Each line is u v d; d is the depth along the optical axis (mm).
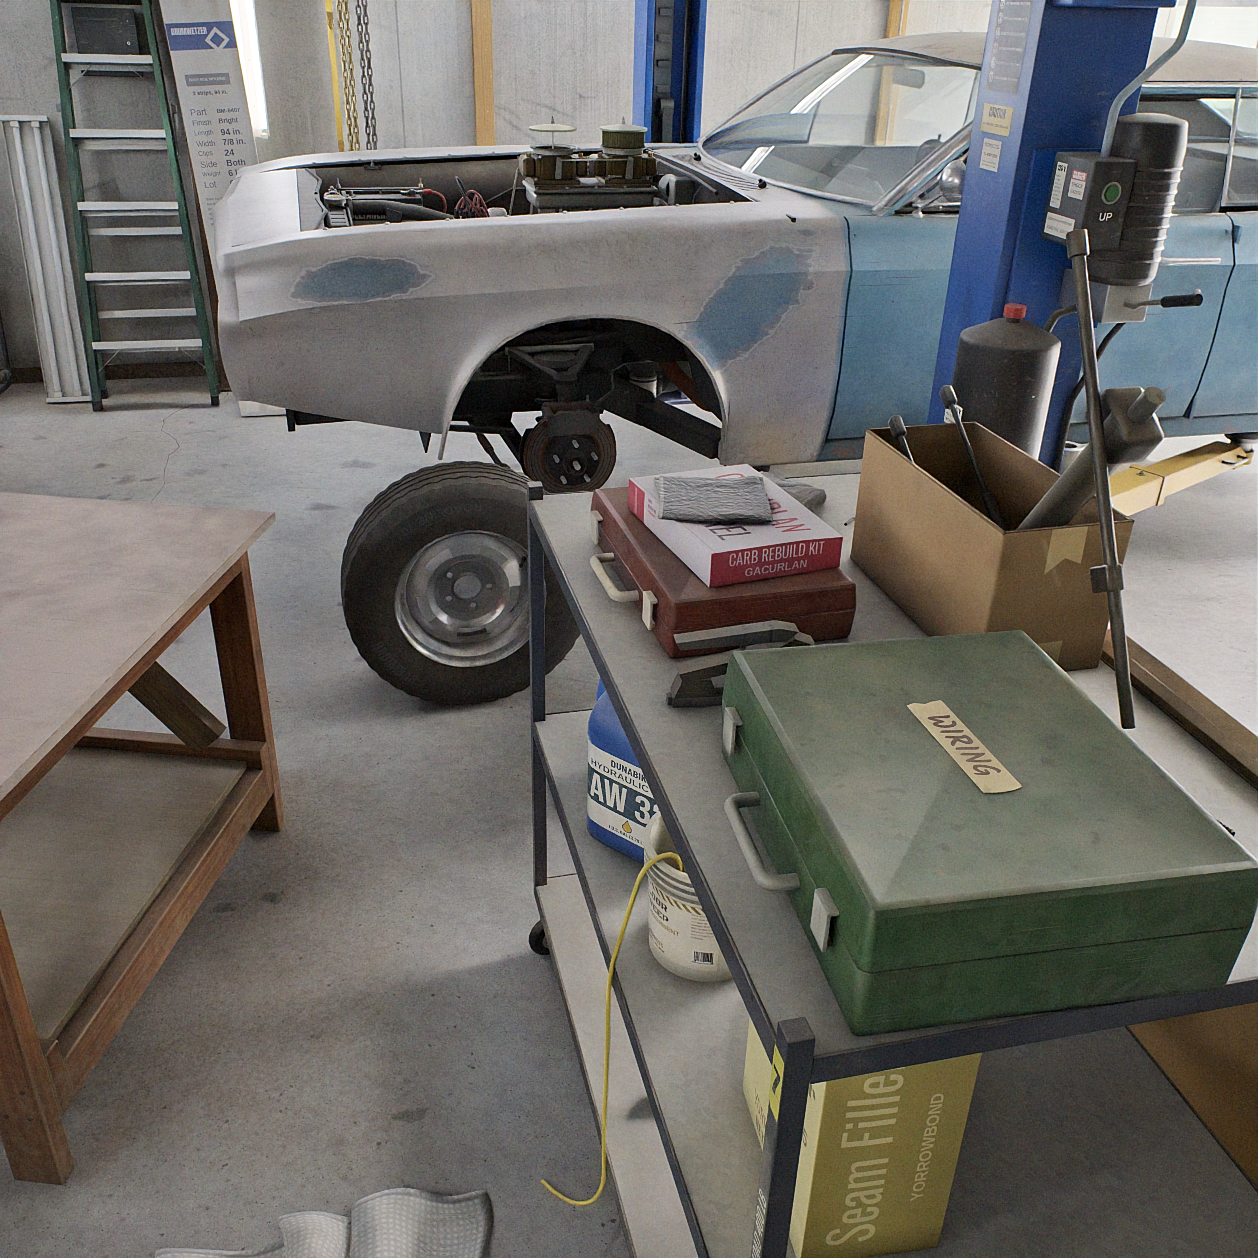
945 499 1557
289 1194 1989
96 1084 2176
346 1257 1875
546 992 2397
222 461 4970
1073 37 2414
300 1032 2292
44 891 2289
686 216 3197
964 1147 1447
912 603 1673
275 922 2556
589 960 2263
